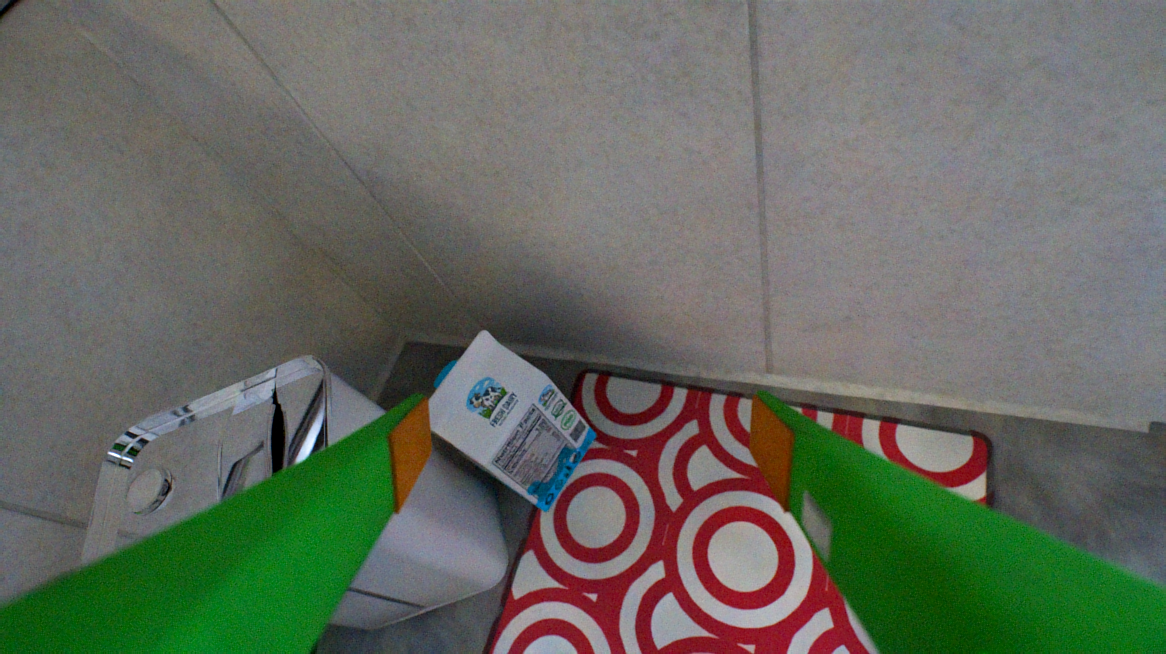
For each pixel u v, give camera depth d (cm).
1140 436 31.4
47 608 7.5
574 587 35.8
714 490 36.2
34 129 26.2
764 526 34.4
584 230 30.5
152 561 8.5
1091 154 19.2
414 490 29.2
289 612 9.2
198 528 9.4
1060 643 6.7
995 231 23.1
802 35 18.4
